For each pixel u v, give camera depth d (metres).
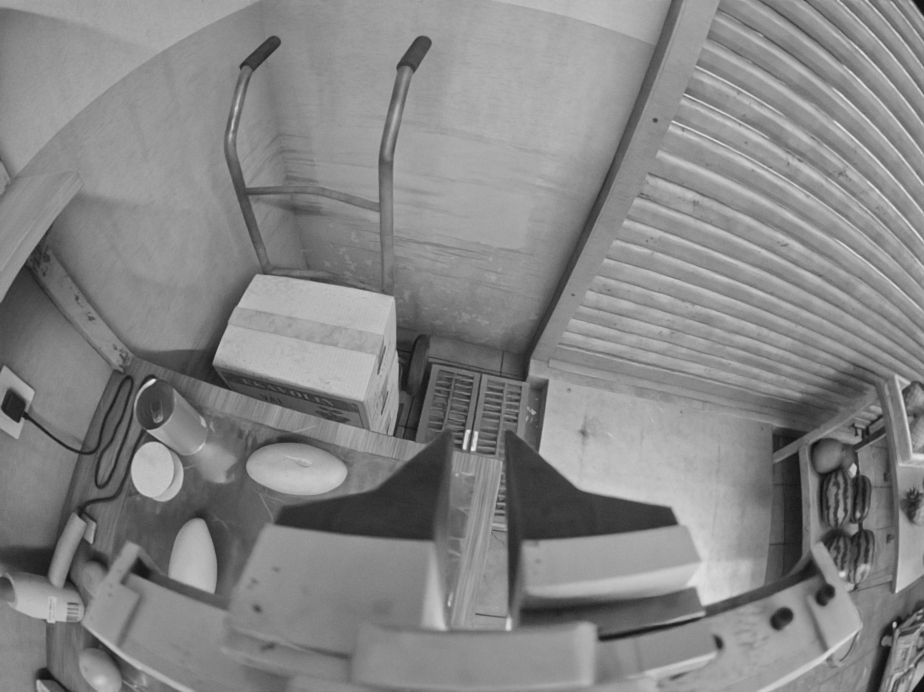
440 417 1.402
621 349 1.402
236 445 0.529
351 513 0.086
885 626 0.835
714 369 1.390
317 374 0.794
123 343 0.580
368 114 0.880
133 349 0.612
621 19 0.565
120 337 0.568
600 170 0.897
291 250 1.265
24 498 0.312
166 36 0.411
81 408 0.475
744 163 0.700
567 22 0.605
